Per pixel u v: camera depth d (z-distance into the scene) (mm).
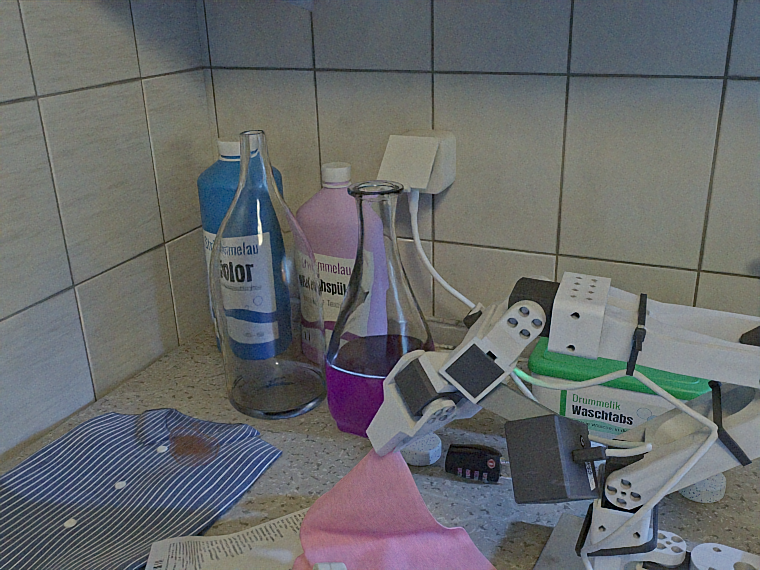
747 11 711
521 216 874
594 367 724
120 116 856
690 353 410
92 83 812
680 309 447
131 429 787
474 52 830
